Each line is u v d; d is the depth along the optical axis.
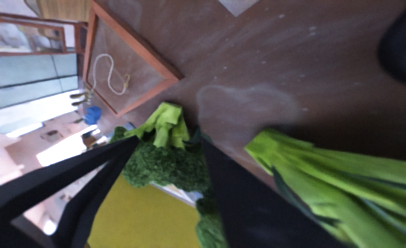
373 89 0.069
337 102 0.080
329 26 0.068
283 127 0.107
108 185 0.067
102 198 0.063
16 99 2.104
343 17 0.064
